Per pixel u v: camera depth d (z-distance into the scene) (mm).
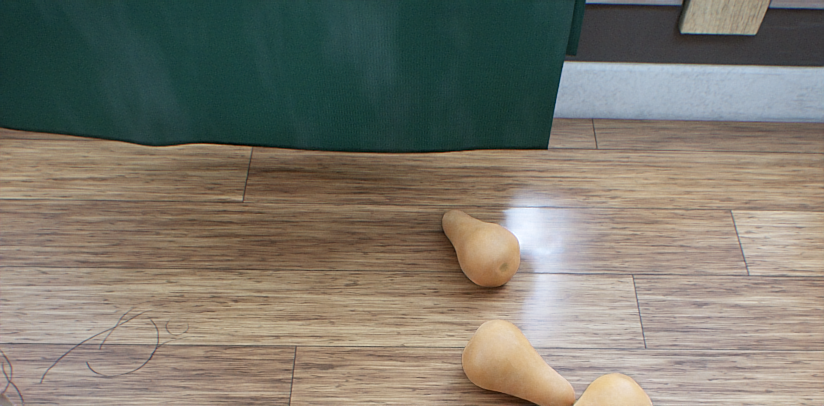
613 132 956
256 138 786
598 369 766
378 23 678
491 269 771
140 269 815
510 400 744
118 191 875
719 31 860
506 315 799
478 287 817
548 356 773
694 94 941
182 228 848
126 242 835
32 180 880
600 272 834
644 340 787
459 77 734
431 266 831
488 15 682
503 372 703
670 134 958
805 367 776
